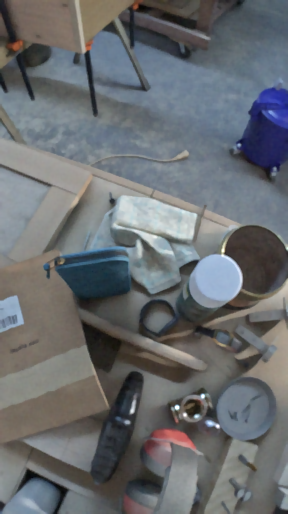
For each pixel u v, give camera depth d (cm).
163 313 54.5
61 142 173.9
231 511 40.6
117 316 54.3
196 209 61.3
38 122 179.4
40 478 45.8
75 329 47.9
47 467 45.4
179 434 42.9
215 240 59.2
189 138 175.6
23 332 48.8
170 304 53.3
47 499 40.2
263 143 148.7
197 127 178.7
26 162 60.3
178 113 182.3
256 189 164.9
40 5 87.6
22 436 43.3
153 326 53.8
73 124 178.6
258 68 201.1
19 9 92.1
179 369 51.4
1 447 46.2
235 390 49.8
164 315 54.4
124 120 179.7
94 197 61.9
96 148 172.4
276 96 137.7
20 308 50.0
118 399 42.9
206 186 164.8
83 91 188.5
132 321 54.0
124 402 42.2
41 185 59.2
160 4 187.5
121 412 40.7
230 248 56.7
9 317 49.5
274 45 213.3
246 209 160.6
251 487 44.4
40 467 45.4
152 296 55.5
